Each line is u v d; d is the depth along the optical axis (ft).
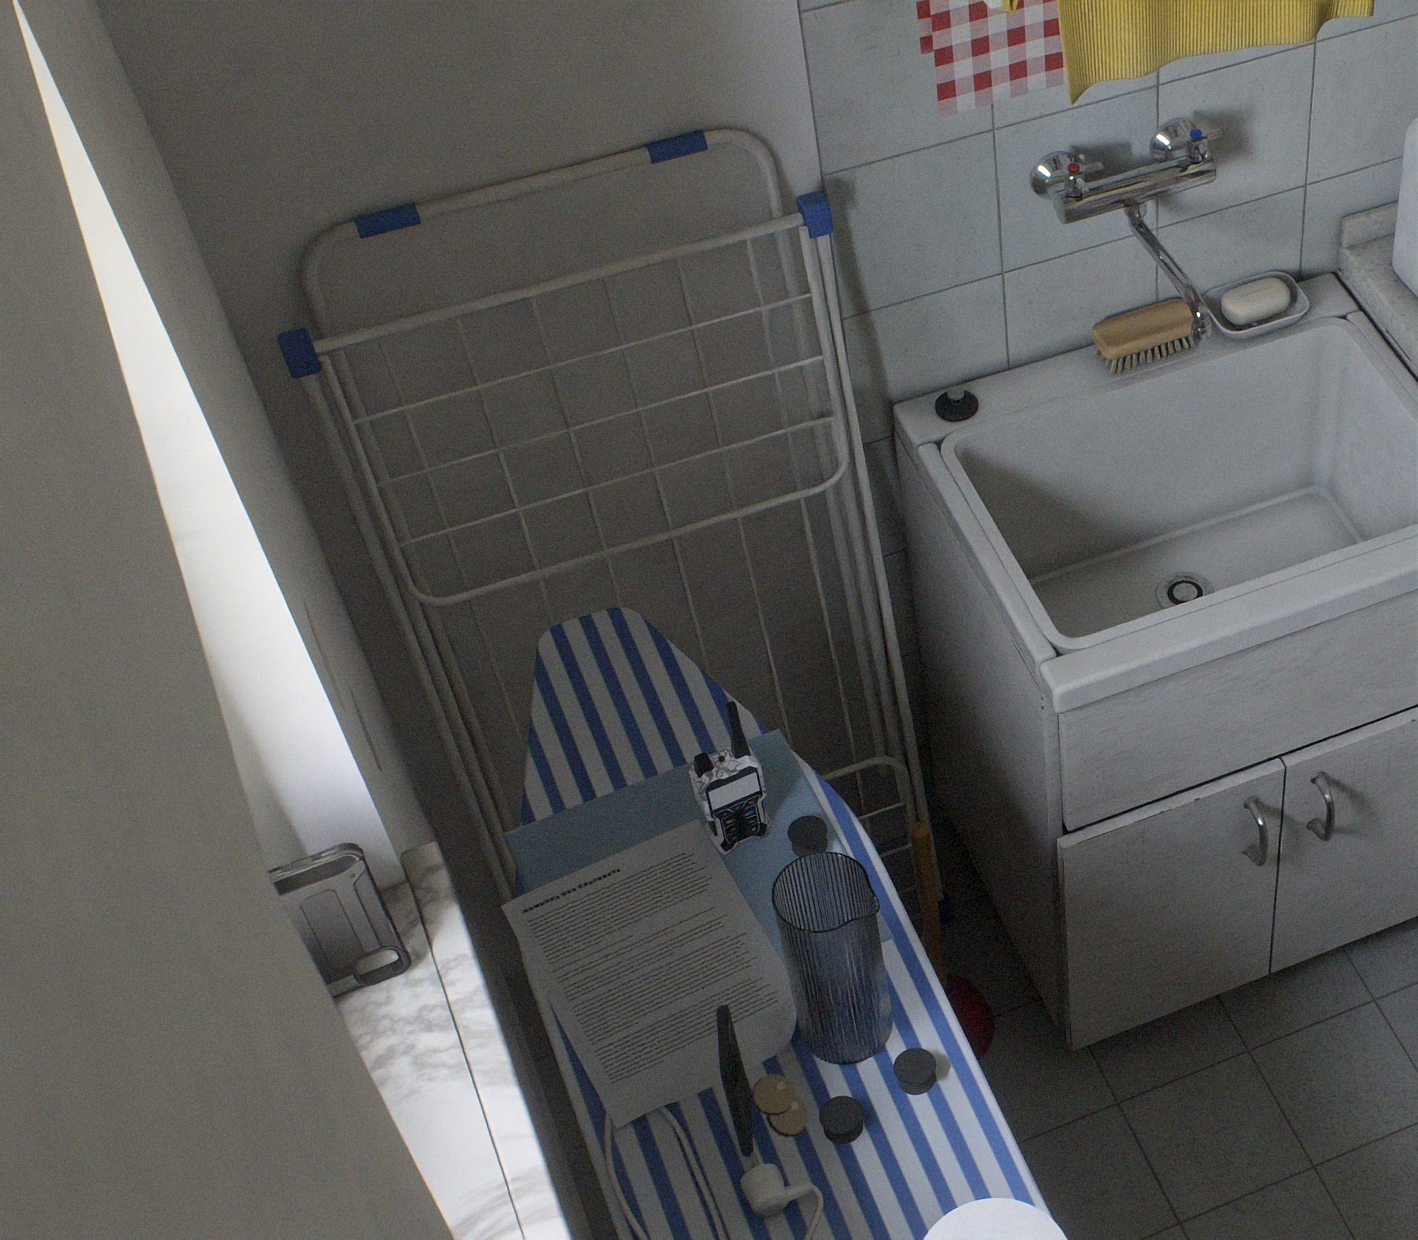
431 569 8.769
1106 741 8.670
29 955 1.320
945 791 10.833
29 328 2.365
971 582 8.838
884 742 9.939
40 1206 1.147
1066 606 9.638
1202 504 9.858
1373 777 9.571
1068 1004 9.863
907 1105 7.078
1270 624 8.456
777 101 7.915
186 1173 1.547
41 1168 1.175
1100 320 9.294
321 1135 2.316
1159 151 8.727
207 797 2.389
